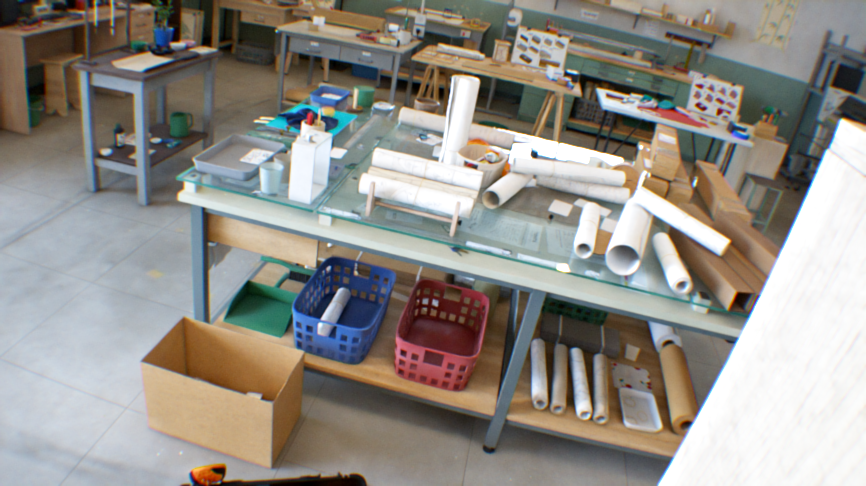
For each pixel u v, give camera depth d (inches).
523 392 82.86
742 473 9.62
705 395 101.39
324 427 80.86
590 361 92.03
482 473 78.33
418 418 85.71
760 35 239.41
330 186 74.74
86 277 100.24
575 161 102.12
